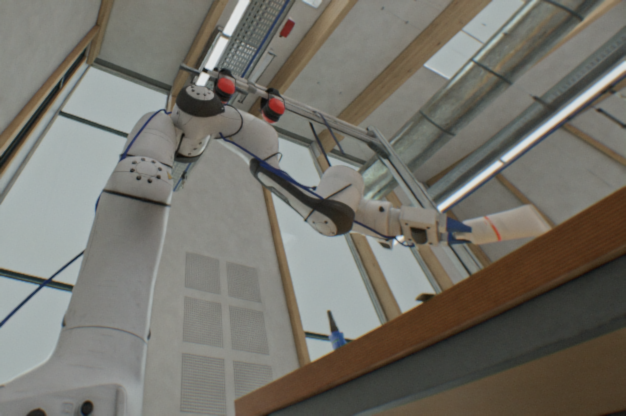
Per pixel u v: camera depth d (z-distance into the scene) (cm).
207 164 579.0
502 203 747.6
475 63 373.1
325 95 745.3
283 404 54.4
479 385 49.8
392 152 163.8
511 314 32.0
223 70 150.2
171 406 278.3
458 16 555.1
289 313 404.9
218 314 366.5
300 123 809.7
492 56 358.3
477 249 751.7
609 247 26.3
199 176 544.3
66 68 446.5
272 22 263.8
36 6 275.8
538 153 713.6
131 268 40.7
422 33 621.1
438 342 37.3
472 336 34.4
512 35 344.1
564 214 634.3
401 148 437.3
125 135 570.9
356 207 67.5
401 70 641.2
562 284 29.3
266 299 409.1
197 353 323.3
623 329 36.9
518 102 724.4
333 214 63.5
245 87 153.6
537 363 43.8
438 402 55.8
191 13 628.1
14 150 388.6
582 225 28.4
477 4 526.9
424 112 418.7
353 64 684.2
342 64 686.0
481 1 521.6
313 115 158.7
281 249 477.7
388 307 490.8
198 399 291.1
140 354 35.1
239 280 415.3
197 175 544.2
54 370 29.7
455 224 60.5
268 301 408.0
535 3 330.4
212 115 74.1
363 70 692.8
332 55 672.7
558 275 28.7
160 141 64.2
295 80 721.8
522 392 53.4
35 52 320.0
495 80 359.4
